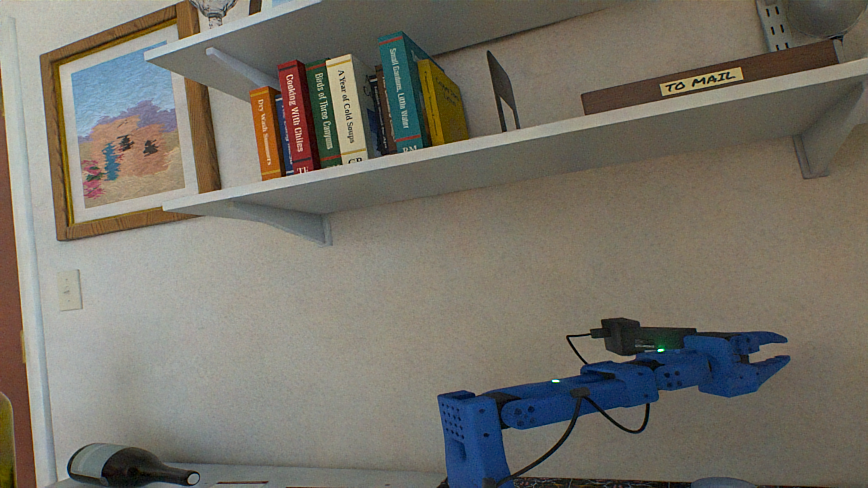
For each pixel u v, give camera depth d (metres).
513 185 0.847
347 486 0.826
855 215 0.680
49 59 1.242
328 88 0.770
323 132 0.769
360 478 0.856
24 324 1.255
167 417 1.093
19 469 1.256
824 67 0.482
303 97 0.770
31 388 1.233
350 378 0.940
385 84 0.755
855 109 0.520
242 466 0.983
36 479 1.217
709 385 0.477
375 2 0.704
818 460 0.683
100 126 1.185
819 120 0.611
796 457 0.692
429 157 0.622
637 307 0.771
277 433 0.991
